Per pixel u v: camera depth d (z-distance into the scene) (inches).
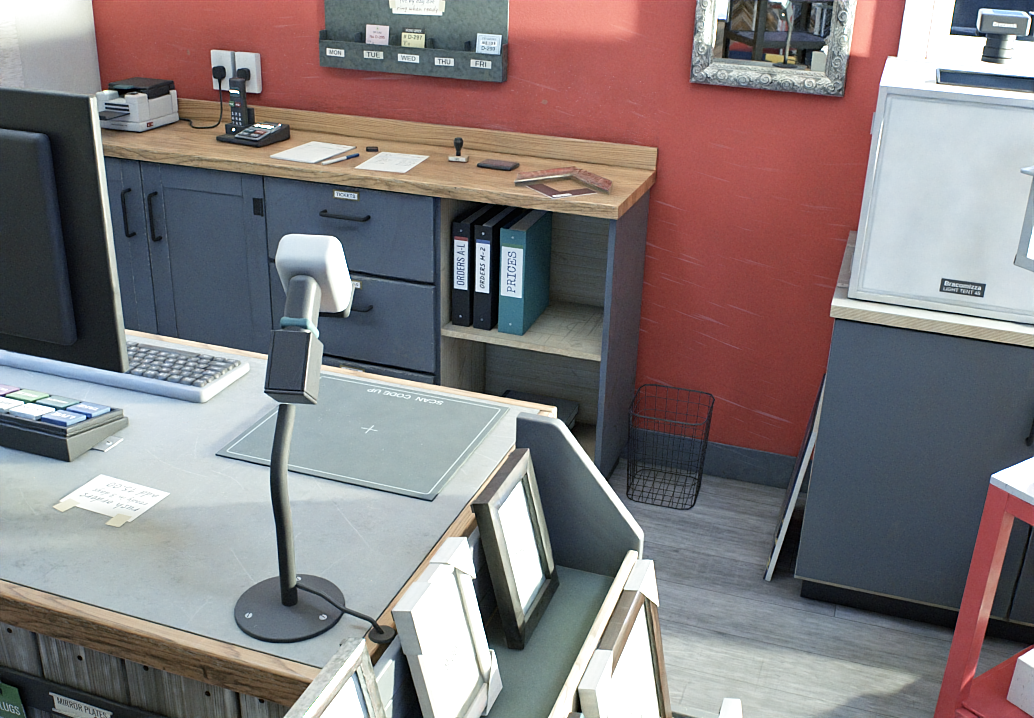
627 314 115.99
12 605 43.13
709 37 108.41
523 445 50.05
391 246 112.51
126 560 45.51
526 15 114.57
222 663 40.32
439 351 116.29
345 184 110.65
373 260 113.83
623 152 115.92
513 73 117.40
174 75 131.10
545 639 46.72
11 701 46.16
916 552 97.27
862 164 109.17
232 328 123.31
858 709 91.37
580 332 115.97
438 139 122.24
